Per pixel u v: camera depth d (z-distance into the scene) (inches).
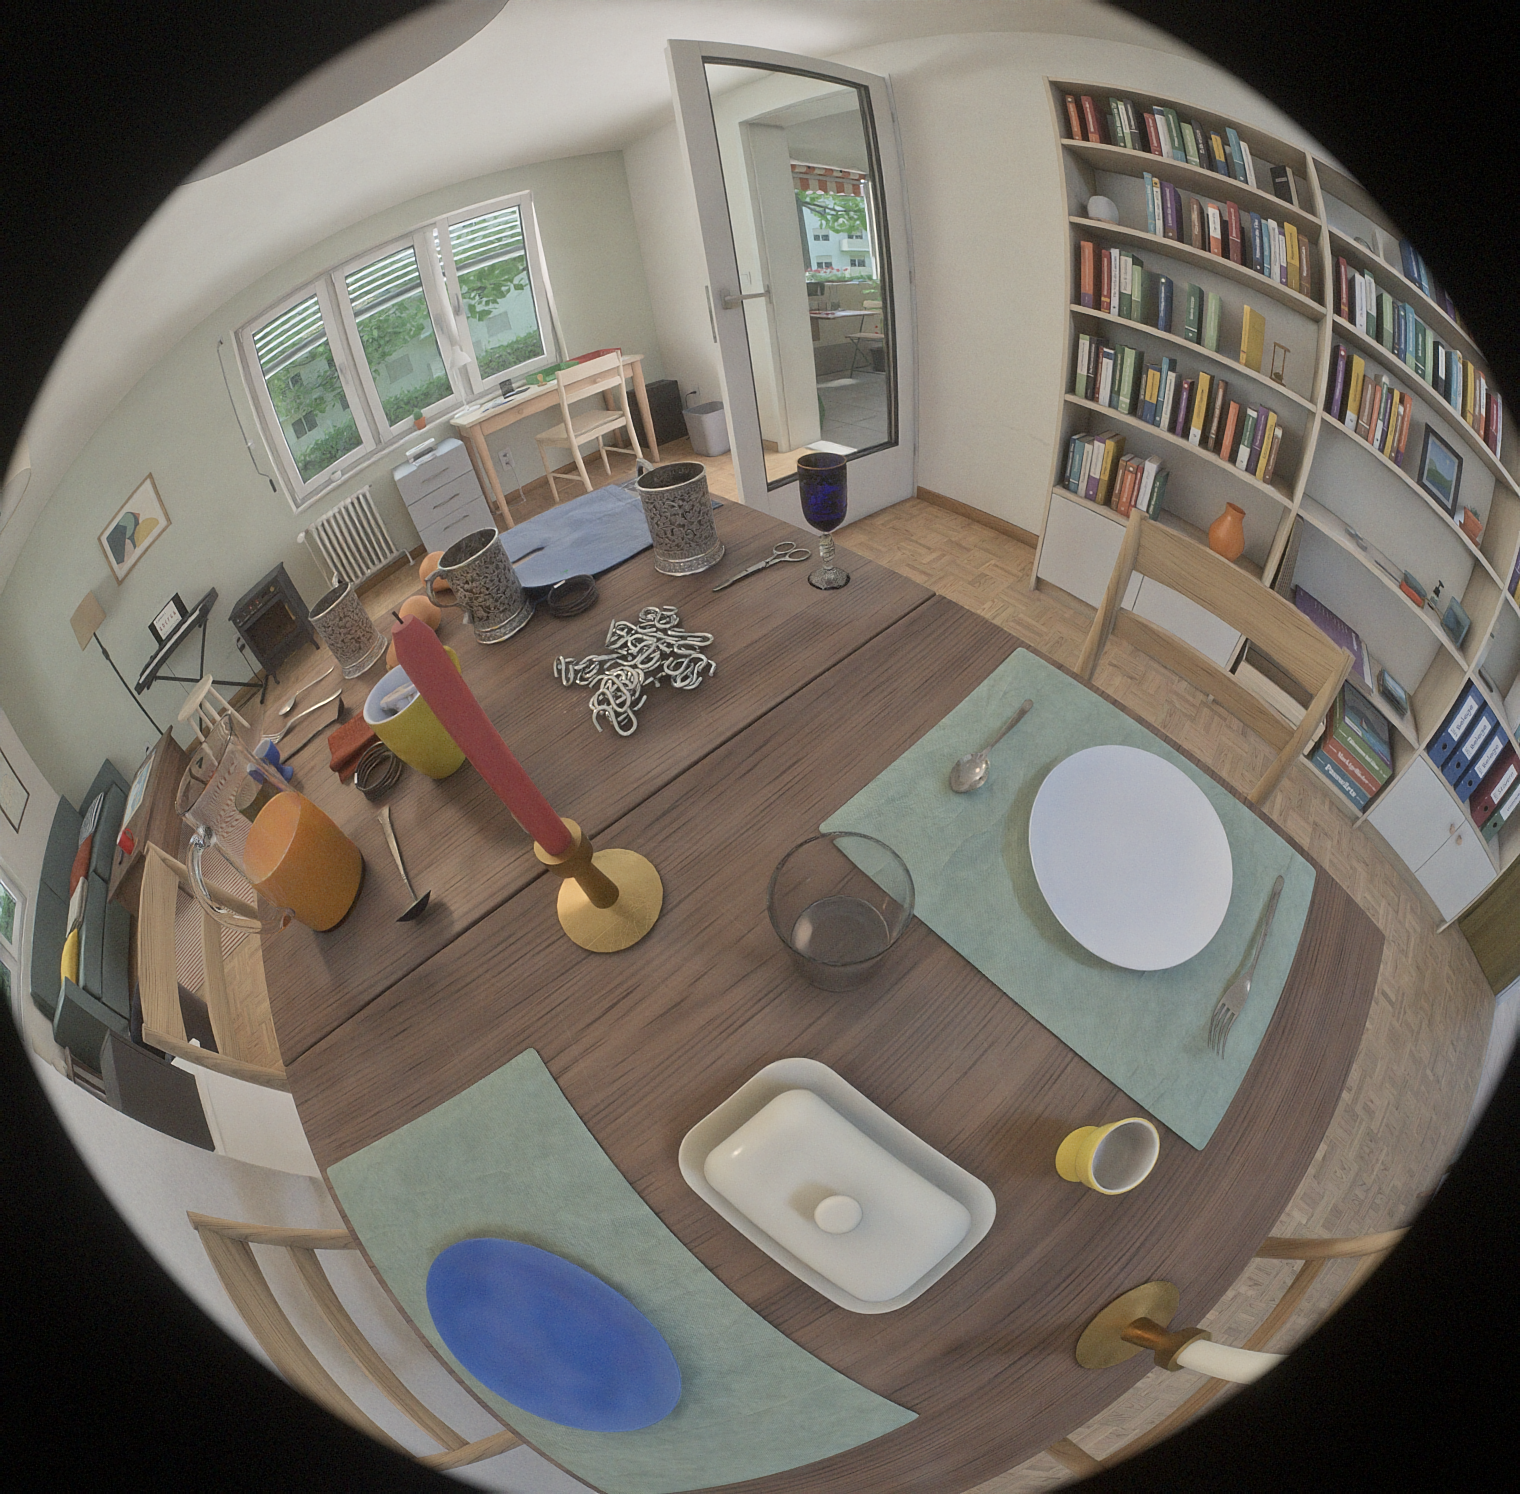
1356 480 24.02
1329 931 9.59
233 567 69.45
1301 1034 7.90
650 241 87.74
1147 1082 9.14
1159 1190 6.83
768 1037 12.13
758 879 15.16
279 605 77.69
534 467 117.19
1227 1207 5.25
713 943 14.00
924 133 33.42
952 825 15.38
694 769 18.00
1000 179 34.20
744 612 23.29
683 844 16.17
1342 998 7.77
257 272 27.84
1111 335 42.32
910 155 38.55
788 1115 8.93
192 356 29.05
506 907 15.16
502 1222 8.26
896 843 15.26
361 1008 12.69
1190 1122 7.83
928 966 12.85
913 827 15.52
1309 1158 4.58
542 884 15.64
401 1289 5.41
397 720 15.66
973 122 27.25
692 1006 12.85
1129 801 14.59
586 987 13.35
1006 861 14.35
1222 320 27.77
